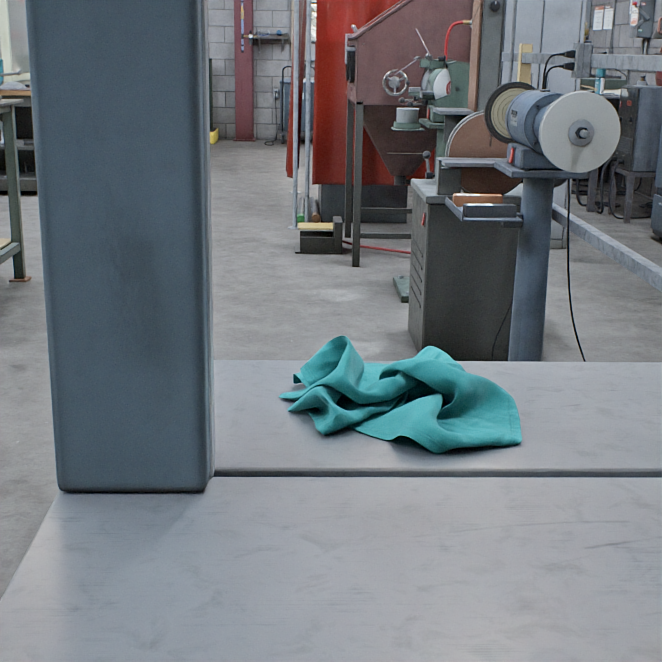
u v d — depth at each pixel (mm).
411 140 5446
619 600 639
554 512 759
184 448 766
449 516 750
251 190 8300
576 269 5478
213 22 12516
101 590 640
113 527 724
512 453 870
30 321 4267
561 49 5706
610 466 846
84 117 694
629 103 6932
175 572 663
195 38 684
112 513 746
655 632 604
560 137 2477
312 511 754
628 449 883
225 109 12821
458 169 3591
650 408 986
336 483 804
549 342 4088
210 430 798
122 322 737
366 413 928
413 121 4613
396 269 5402
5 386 3453
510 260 3685
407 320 4385
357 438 897
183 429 762
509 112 2924
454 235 3651
